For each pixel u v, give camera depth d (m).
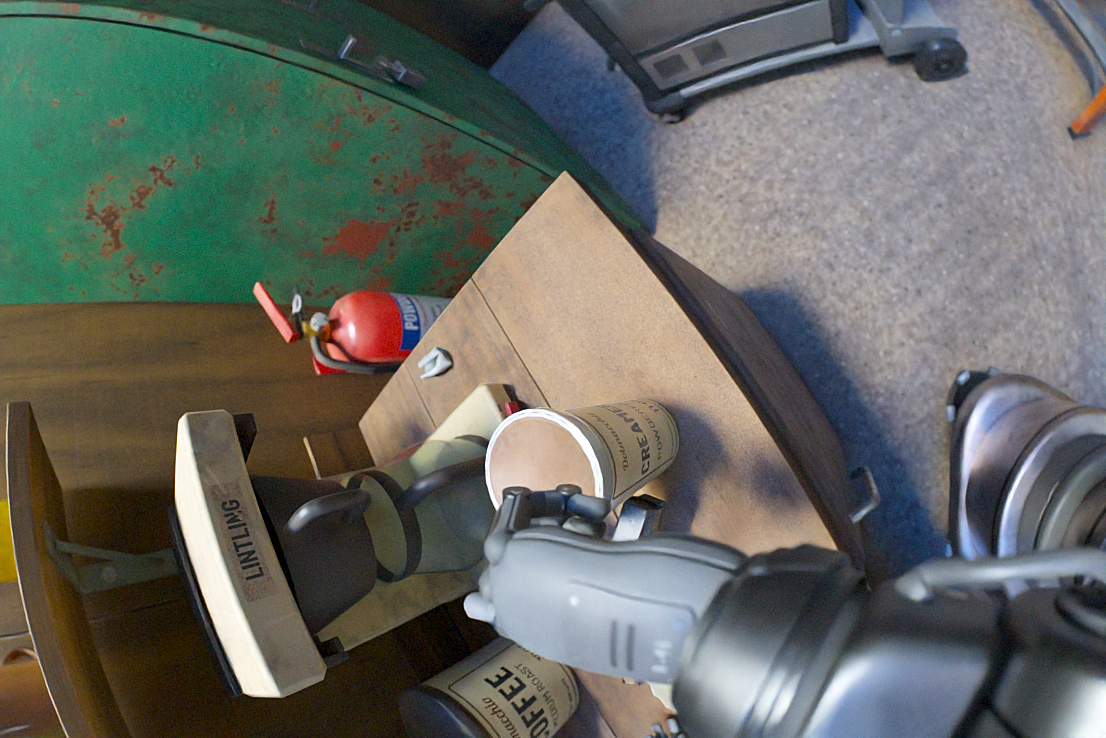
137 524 0.376
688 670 0.083
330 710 0.411
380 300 0.691
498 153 0.713
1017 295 0.668
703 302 0.475
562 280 0.435
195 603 0.272
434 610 0.592
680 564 0.107
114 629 0.285
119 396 0.432
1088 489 0.274
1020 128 0.554
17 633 0.180
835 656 0.066
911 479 0.891
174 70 0.293
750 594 0.086
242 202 0.513
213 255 0.553
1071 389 0.568
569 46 1.399
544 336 0.453
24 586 0.146
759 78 1.024
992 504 0.484
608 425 0.280
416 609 0.420
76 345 0.403
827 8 0.639
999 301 0.706
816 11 0.660
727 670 0.074
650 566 0.110
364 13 0.810
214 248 0.544
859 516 0.402
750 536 0.339
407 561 0.333
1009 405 0.563
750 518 0.339
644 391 0.392
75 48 0.175
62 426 0.345
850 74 0.854
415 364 0.582
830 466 0.505
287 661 0.187
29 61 0.136
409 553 0.332
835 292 0.996
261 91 0.392
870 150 0.874
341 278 0.779
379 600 0.399
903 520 0.902
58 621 0.164
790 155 1.017
